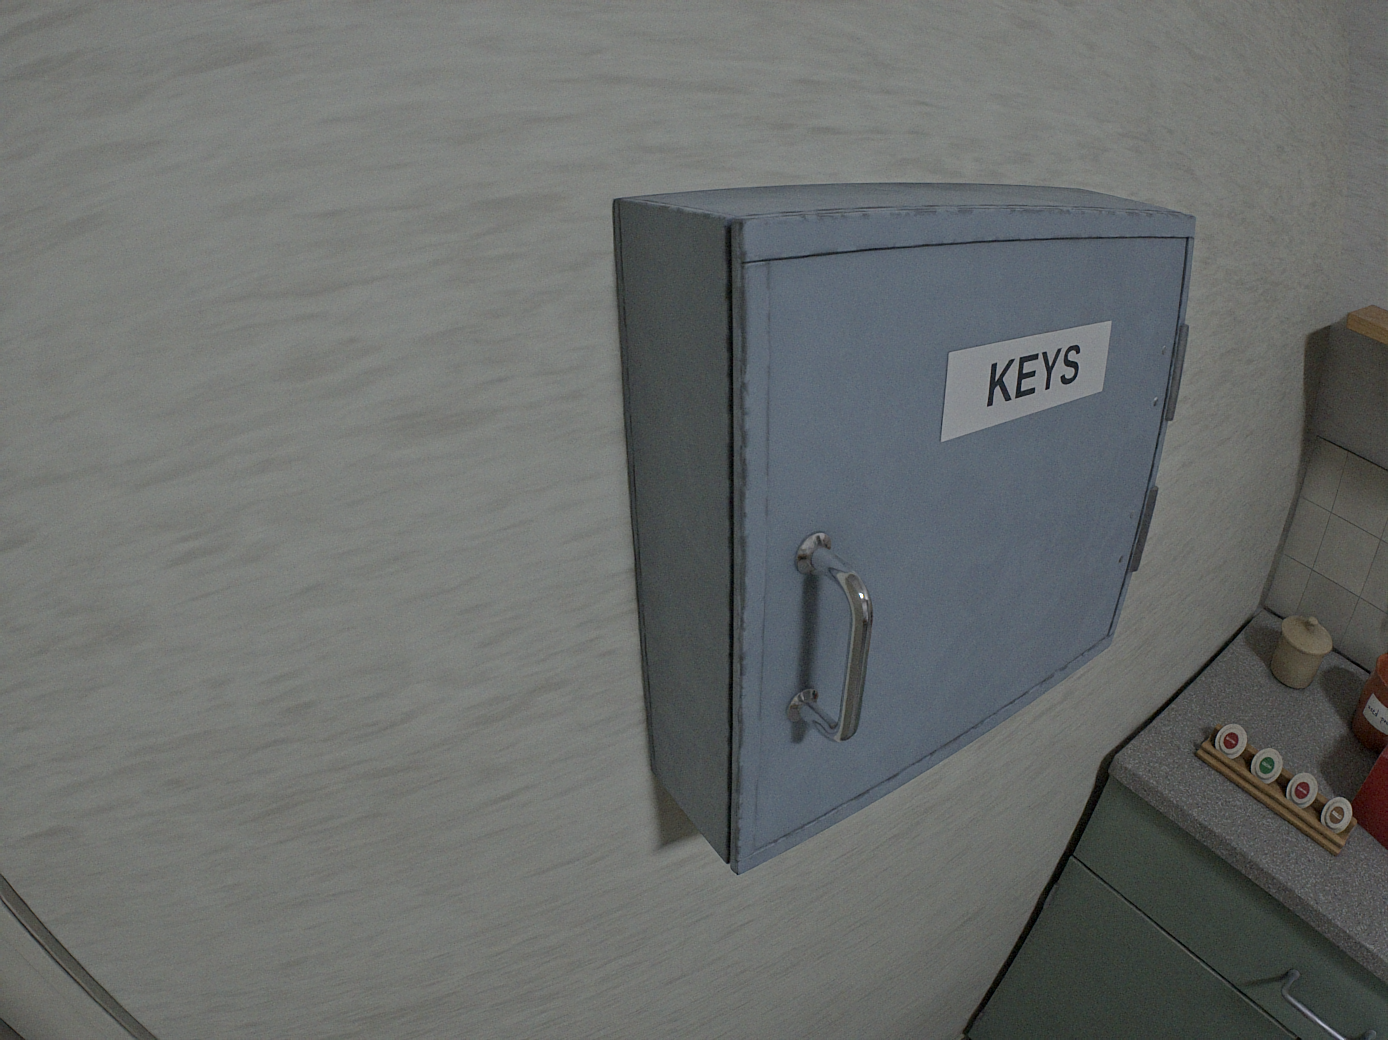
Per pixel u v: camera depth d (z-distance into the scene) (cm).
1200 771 75.2
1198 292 52.9
